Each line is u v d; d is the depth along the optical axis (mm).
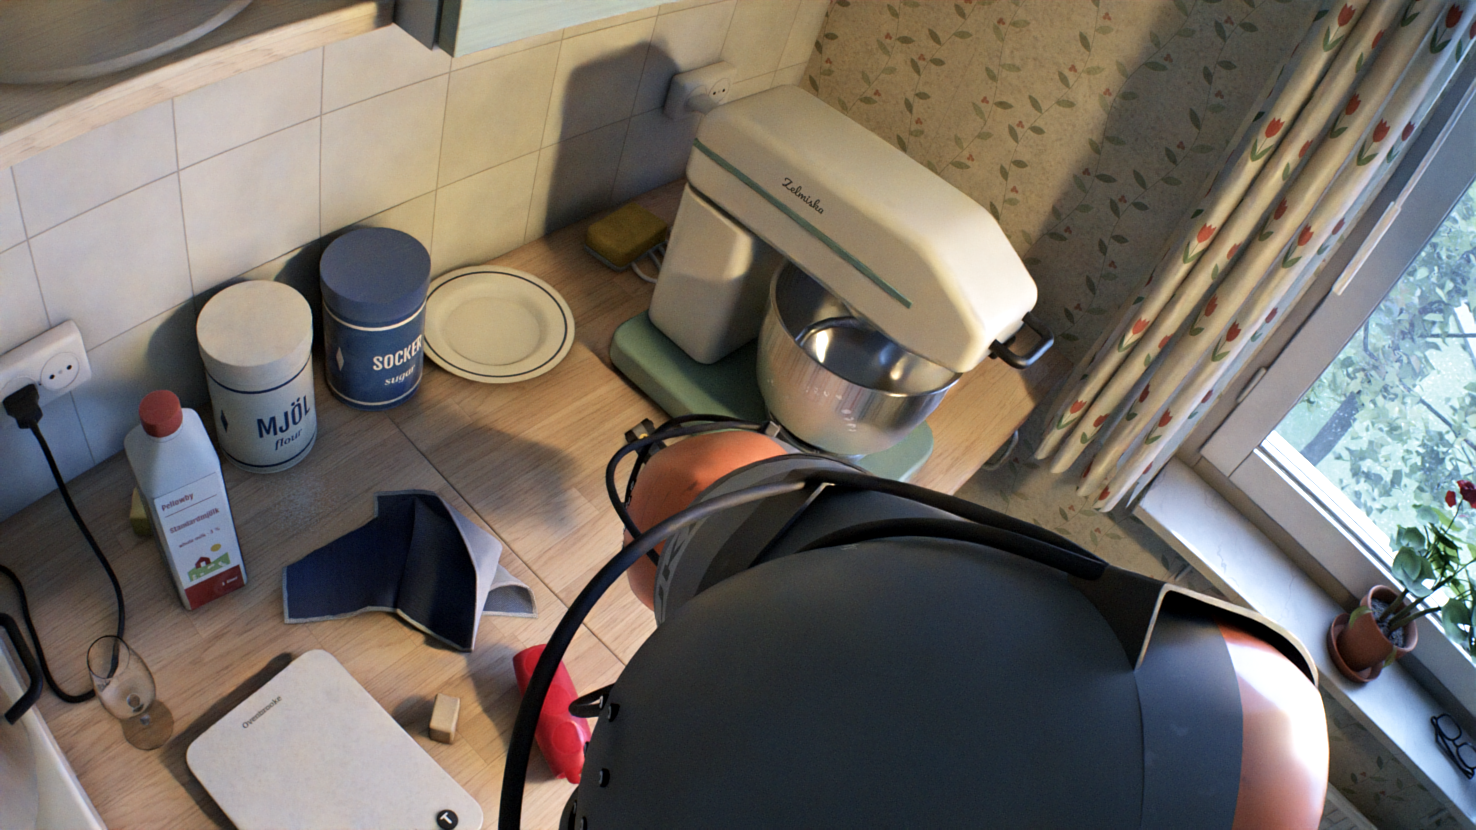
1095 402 1186
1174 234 1074
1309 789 220
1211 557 1330
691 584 399
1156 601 211
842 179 870
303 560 849
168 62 432
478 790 782
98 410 811
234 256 844
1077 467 1496
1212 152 1121
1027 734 197
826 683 200
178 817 677
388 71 844
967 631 209
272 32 472
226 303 825
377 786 739
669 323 1104
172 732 720
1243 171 919
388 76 849
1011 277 887
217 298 826
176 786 693
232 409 834
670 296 1082
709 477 568
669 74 1202
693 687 211
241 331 811
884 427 967
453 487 969
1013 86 1266
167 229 753
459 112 962
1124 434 1168
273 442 879
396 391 989
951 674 201
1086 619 219
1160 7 1071
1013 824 191
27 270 646
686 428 626
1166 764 200
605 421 1078
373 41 803
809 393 952
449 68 905
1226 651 227
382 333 914
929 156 1411
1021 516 1617
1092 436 1232
